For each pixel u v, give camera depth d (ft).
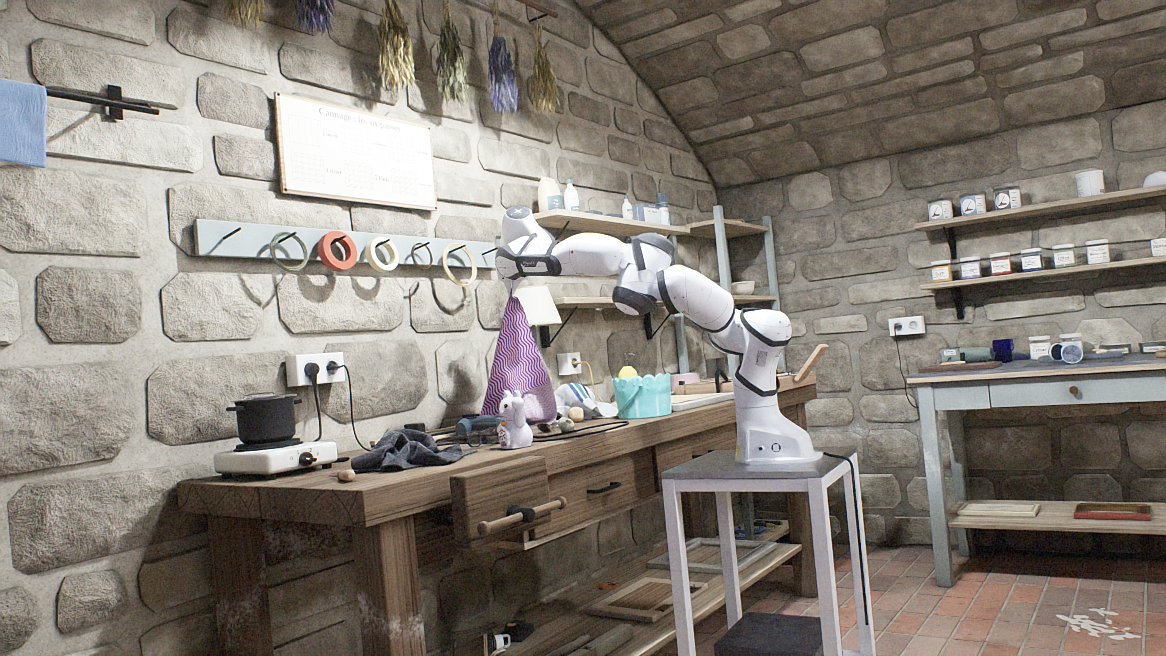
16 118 5.076
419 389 8.455
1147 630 8.644
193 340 6.552
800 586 11.040
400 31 8.009
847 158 13.168
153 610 6.072
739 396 6.909
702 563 10.259
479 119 9.673
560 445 6.535
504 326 8.406
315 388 7.137
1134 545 11.105
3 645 5.250
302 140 7.455
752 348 6.757
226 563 6.198
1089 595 9.904
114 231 6.087
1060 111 11.351
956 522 10.851
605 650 7.643
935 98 11.789
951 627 9.371
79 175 5.918
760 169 13.912
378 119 8.226
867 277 13.205
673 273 6.535
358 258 7.837
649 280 6.626
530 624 8.476
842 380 13.448
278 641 6.921
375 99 8.334
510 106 10.100
